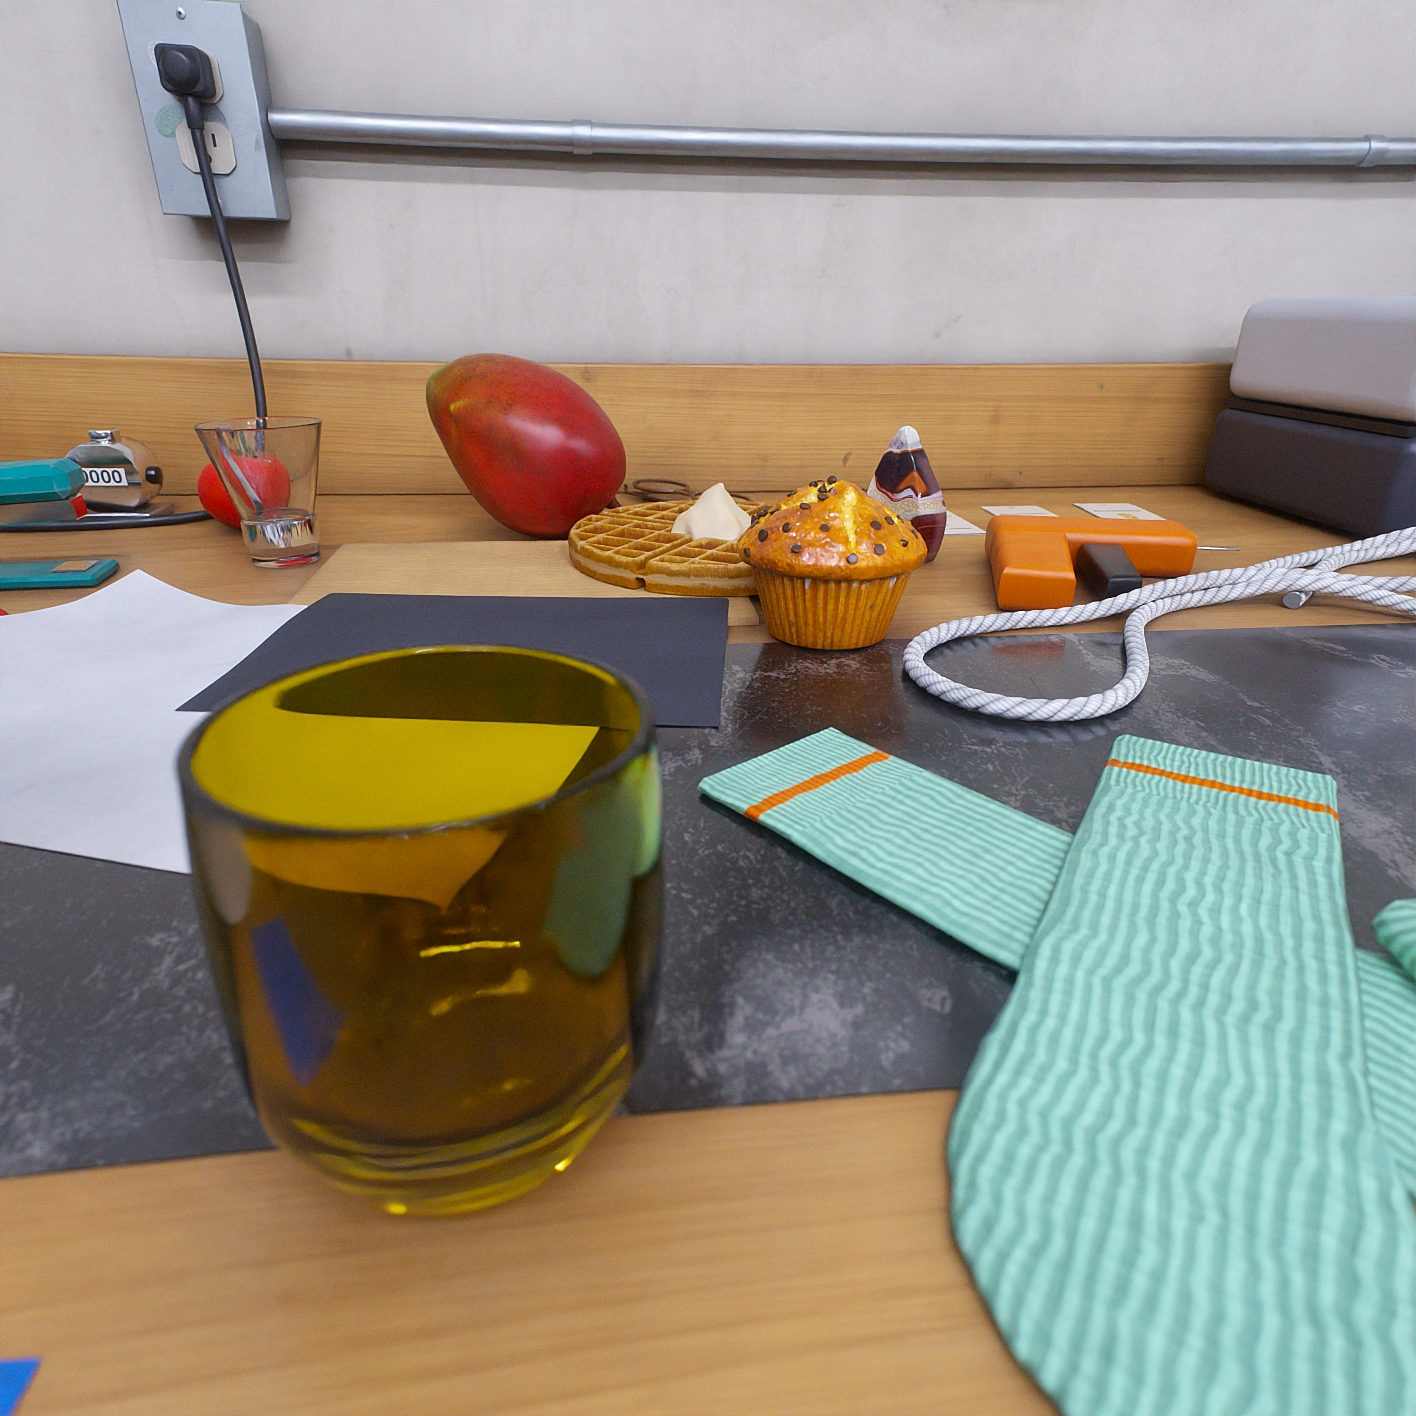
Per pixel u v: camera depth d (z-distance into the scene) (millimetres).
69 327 709
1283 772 326
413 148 690
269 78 665
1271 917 243
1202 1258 163
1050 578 488
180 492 745
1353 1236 167
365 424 741
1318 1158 180
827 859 275
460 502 744
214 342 723
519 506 592
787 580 428
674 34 682
